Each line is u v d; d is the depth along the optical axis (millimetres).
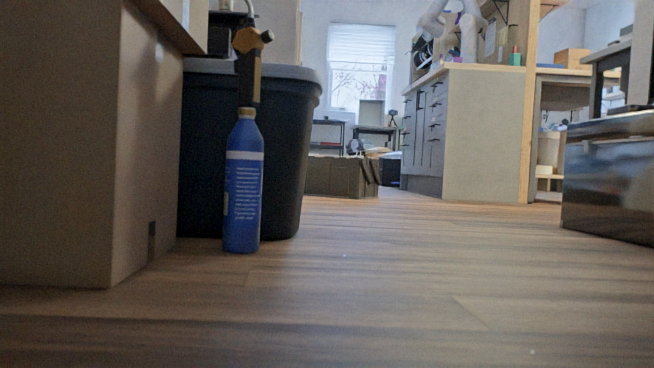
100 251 766
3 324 586
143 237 924
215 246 1193
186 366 493
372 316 691
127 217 828
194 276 875
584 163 1939
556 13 8085
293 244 1283
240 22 1372
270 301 740
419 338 610
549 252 1374
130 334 574
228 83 1255
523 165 3767
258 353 536
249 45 1121
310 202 2793
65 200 761
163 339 563
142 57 866
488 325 678
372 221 1947
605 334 666
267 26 2260
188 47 1134
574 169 2005
